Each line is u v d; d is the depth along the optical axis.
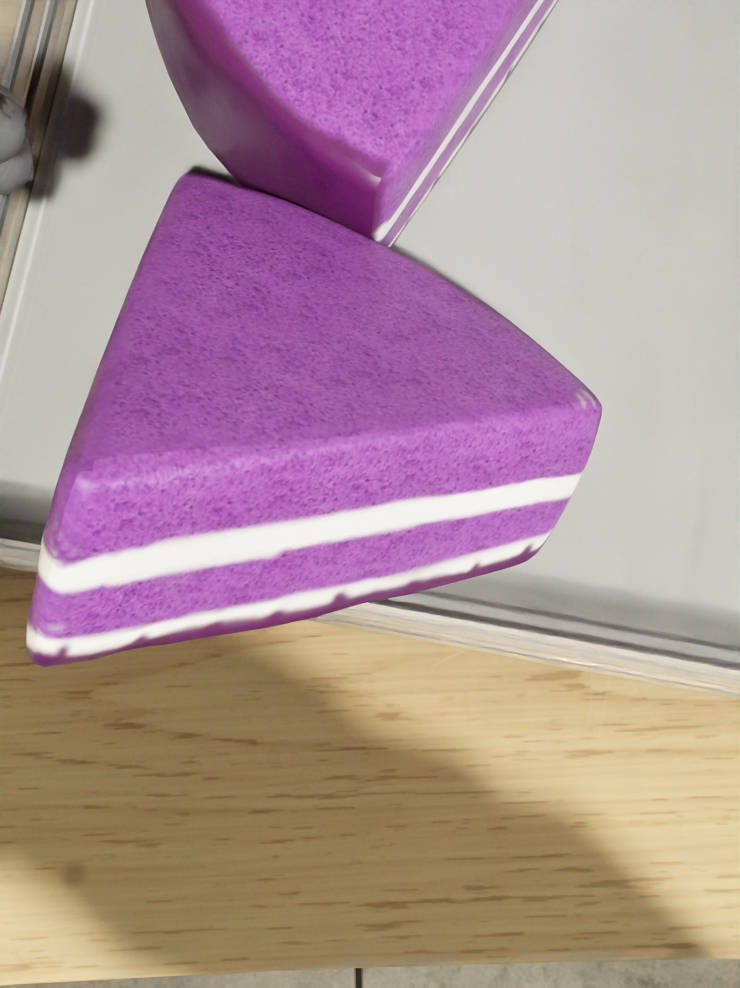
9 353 0.386
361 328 0.313
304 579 0.295
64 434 0.379
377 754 0.360
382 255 0.345
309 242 0.338
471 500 0.312
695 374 0.387
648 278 0.395
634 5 0.419
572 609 0.368
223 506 0.265
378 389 0.294
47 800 0.356
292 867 0.352
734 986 1.201
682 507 0.376
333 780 0.358
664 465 0.379
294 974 1.198
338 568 0.299
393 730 0.362
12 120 0.240
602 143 0.406
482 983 1.198
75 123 0.405
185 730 0.361
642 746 0.362
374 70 0.344
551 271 0.395
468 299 0.340
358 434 0.279
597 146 0.406
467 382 0.308
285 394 0.281
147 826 0.354
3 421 0.380
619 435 0.382
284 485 0.272
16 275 0.391
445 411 0.295
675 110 0.409
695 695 0.366
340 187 0.343
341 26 0.347
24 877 0.351
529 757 0.360
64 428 0.380
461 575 0.329
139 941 0.347
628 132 0.407
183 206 0.334
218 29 0.344
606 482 0.378
